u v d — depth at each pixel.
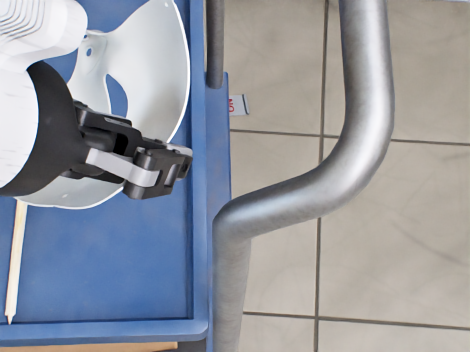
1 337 0.725
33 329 0.727
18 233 0.763
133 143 0.532
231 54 1.573
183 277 0.759
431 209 1.483
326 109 1.540
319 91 1.552
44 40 0.426
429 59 1.575
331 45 1.582
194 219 0.761
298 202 0.478
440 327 1.419
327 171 0.467
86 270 0.760
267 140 1.520
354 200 1.486
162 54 0.602
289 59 1.572
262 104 1.542
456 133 1.529
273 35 1.587
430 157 1.513
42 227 0.772
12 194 0.478
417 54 1.578
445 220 1.477
